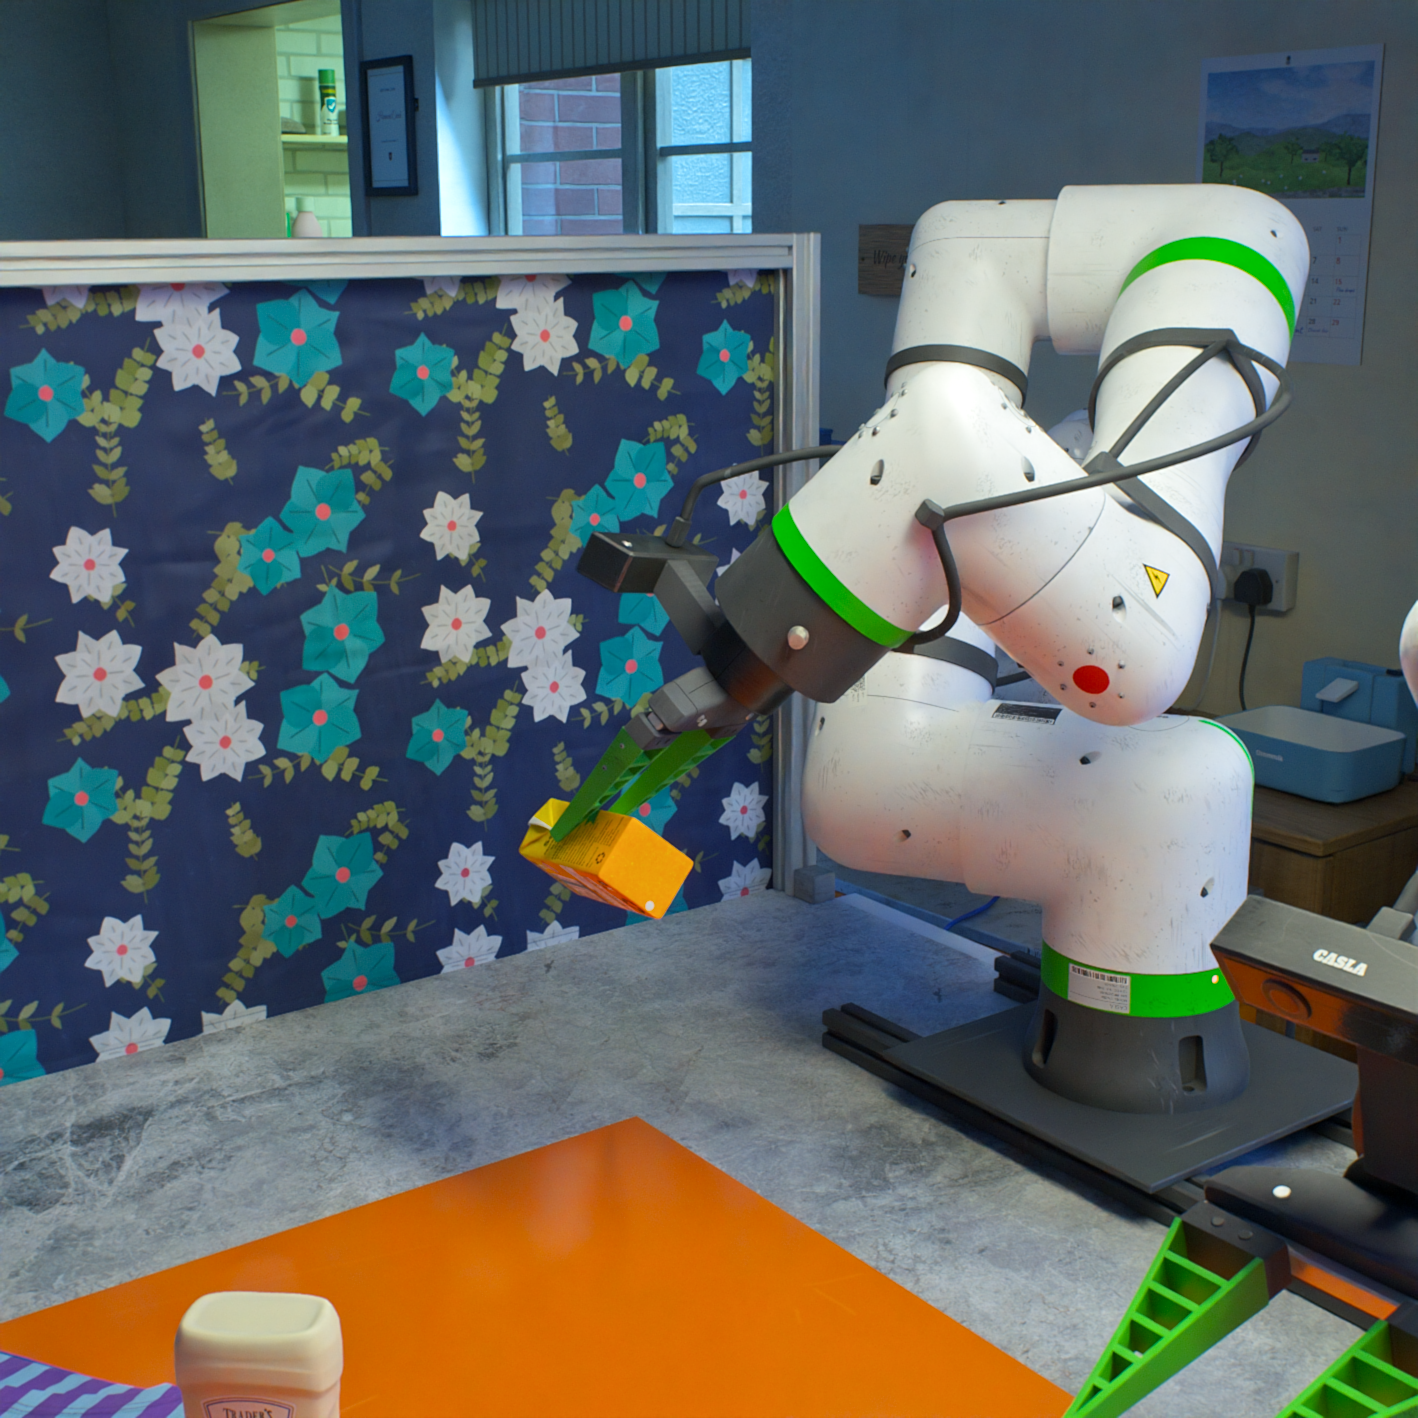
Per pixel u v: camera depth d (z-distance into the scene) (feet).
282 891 5.001
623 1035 4.927
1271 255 4.366
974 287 4.661
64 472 4.463
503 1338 3.587
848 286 11.351
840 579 3.471
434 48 14.660
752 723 5.829
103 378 4.475
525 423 5.163
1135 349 4.107
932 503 3.383
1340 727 8.521
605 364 5.277
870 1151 4.306
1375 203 8.528
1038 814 4.176
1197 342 4.050
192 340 4.582
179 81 18.271
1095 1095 4.240
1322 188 8.715
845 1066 4.739
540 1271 3.815
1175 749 4.130
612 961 5.420
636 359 5.333
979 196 10.411
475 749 5.266
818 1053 4.814
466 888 5.334
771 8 11.524
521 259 4.977
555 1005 5.118
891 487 3.419
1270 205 4.509
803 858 5.951
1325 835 7.692
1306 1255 2.077
